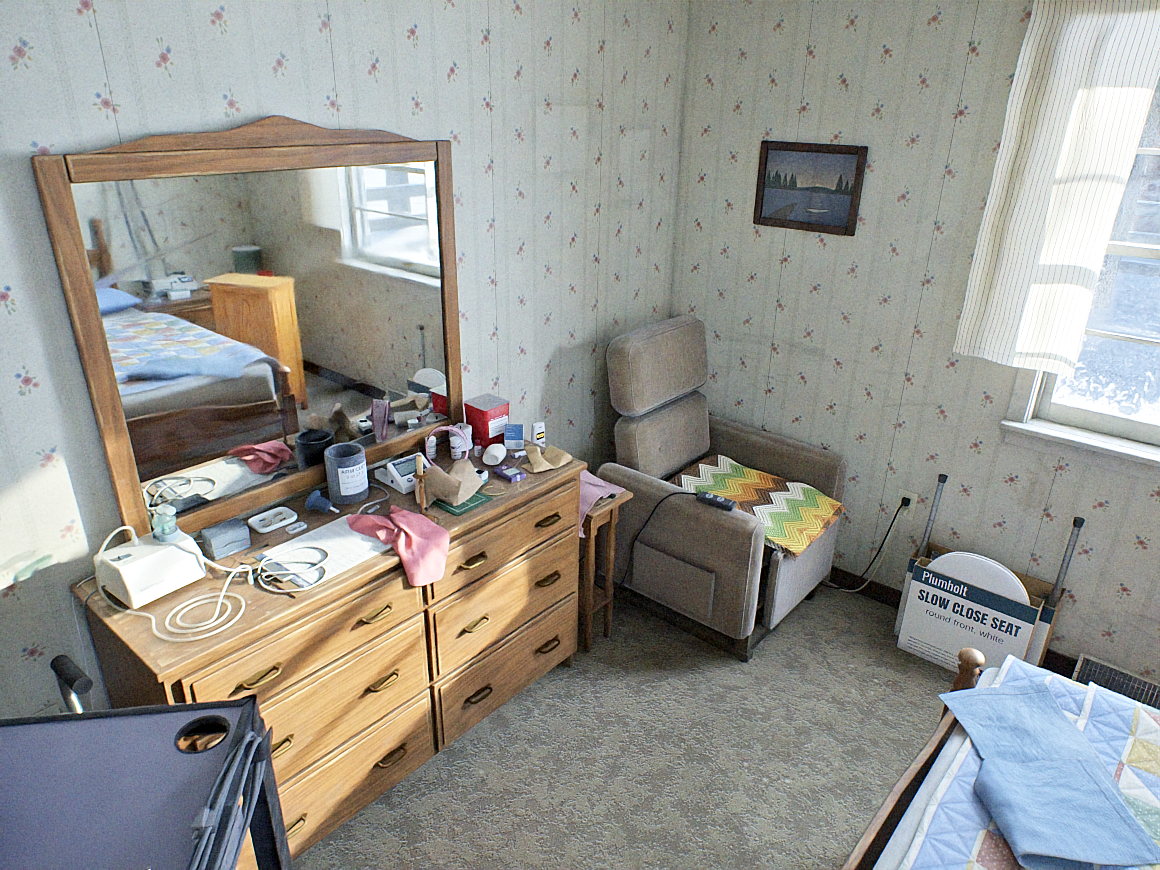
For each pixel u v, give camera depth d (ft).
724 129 9.779
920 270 8.753
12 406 5.300
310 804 6.291
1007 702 5.569
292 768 6.040
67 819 3.017
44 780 3.184
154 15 5.306
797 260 9.662
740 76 9.443
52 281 5.278
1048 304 7.799
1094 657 8.757
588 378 10.122
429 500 7.035
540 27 7.906
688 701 8.547
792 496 9.377
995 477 8.886
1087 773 4.946
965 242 8.369
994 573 8.424
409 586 6.469
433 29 6.975
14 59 4.803
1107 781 4.894
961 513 9.262
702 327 9.952
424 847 6.842
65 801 3.092
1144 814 4.685
